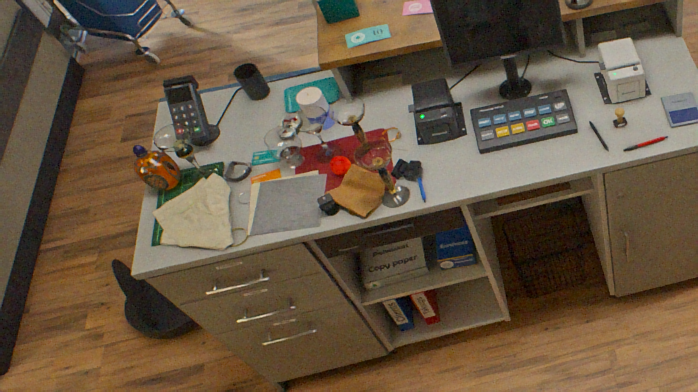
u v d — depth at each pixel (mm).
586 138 2085
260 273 1982
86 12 3510
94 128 3453
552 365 2643
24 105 3184
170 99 2045
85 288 2921
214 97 2247
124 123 3465
